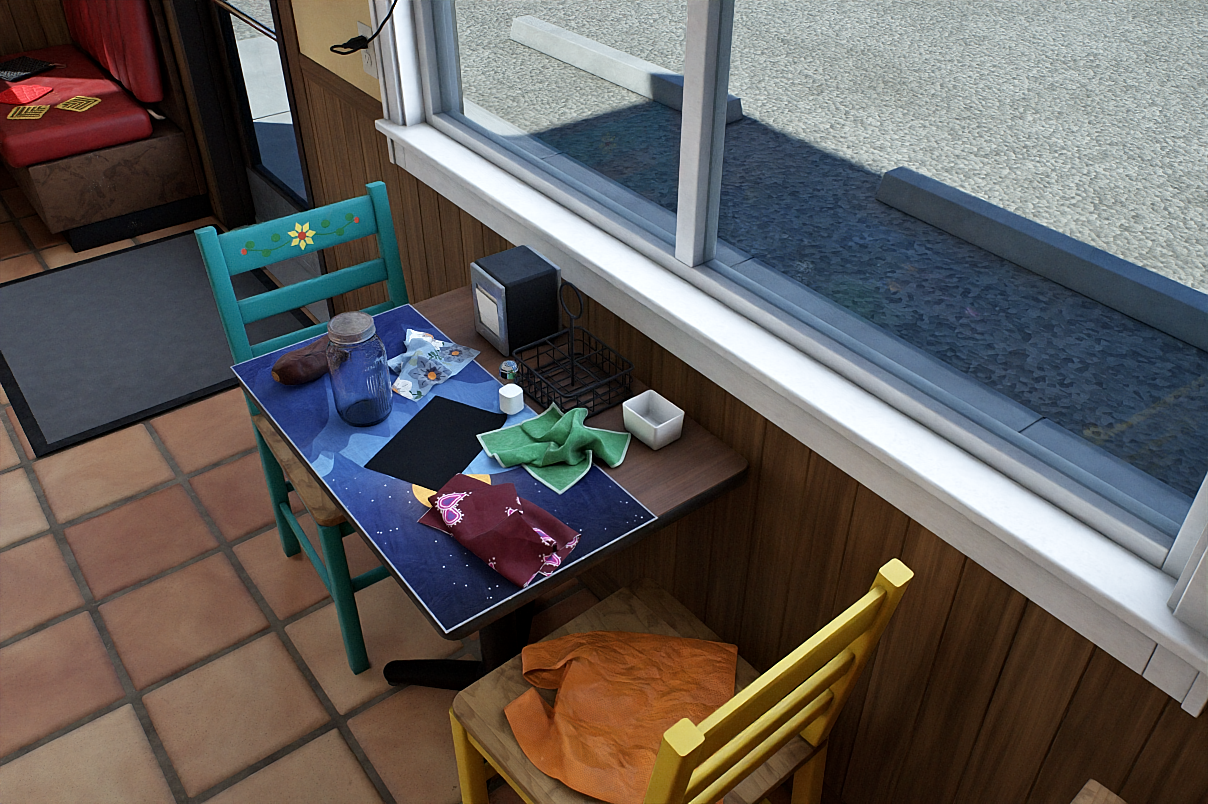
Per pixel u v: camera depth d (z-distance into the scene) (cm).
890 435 137.7
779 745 138.0
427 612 135.5
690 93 153.4
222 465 274.3
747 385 159.0
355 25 229.4
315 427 165.9
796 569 168.3
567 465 157.7
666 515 150.1
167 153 371.5
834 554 158.5
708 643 166.4
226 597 235.9
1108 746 127.8
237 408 294.5
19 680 217.1
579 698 155.3
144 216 378.6
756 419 162.0
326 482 155.0
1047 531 122.7
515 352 173.3
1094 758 130.4
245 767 200.5
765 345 155.4
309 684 216.6
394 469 157.3
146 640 225.7
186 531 253.6
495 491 150.1
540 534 142.0
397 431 165.1
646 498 152.3
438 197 226.8
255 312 209.9
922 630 148.3
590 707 154.9
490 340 185.0
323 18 242.5
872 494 146.2
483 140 213.2
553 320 184.1
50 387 301.8
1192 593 109.0
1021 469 129.0
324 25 243.5
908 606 148.9
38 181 349.4
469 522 145.9
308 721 208.8
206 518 258.0
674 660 164.2
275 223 205.8
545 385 175.7
